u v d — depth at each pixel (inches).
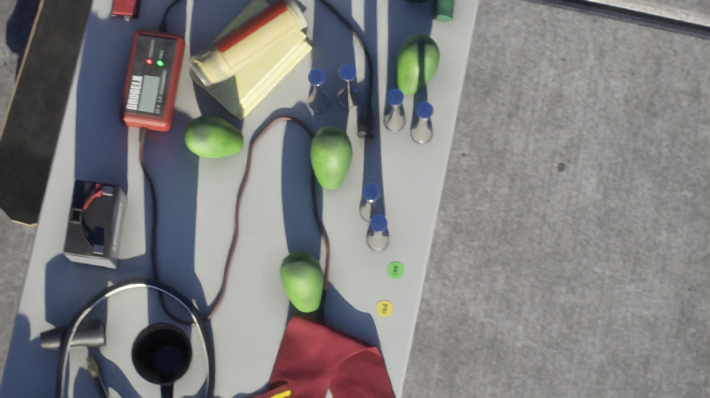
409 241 98.63
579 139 129.75
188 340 93.38
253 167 99.56
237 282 98.20
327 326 96.75
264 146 99.82
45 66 127.51
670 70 130.83
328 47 101.01
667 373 126.08
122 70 100.81
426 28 101.22
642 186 128.98
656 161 129.37
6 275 127.85
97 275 98.32
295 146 99.80
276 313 97.83
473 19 101.36
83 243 95.27
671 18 132.11
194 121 97.16
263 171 99.51
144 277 98.29
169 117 98.79
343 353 96.83
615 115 130.12
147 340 95.08
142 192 99.30
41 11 128.40
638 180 129.08
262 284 98.17
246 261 98.45
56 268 98.42
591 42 131.31
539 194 128.90
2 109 130.49
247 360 97.29
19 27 131.83
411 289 98.07
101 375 97.14
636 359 126.31
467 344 126.63
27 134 126.45
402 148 99.75
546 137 129.79
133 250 98.61
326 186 98.37
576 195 128.87
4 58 131.33
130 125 99.36
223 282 98.04
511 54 131.13
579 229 128.34
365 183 99.34
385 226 93.21
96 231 95.40
